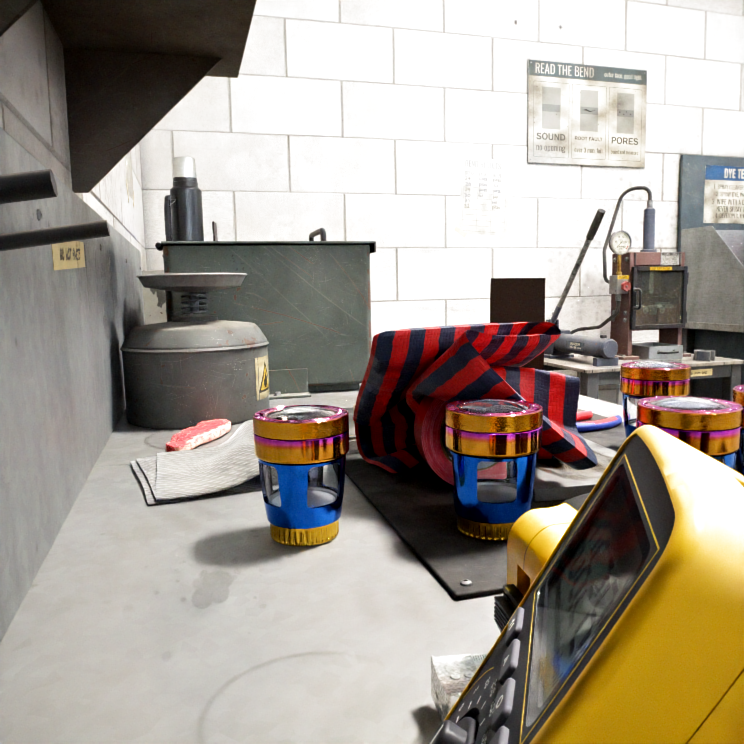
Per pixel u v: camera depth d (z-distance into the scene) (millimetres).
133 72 795
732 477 116
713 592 81
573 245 2735
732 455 402
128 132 802
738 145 2904
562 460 479
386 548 419
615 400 2882
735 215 2910
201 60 815
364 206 2473
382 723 249
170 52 799
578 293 2770
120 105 796
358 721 250
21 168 401
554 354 2577
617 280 2444
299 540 421
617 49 2685
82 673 285
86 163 793
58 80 751
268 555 411
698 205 2852
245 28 731
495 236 2633
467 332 461
